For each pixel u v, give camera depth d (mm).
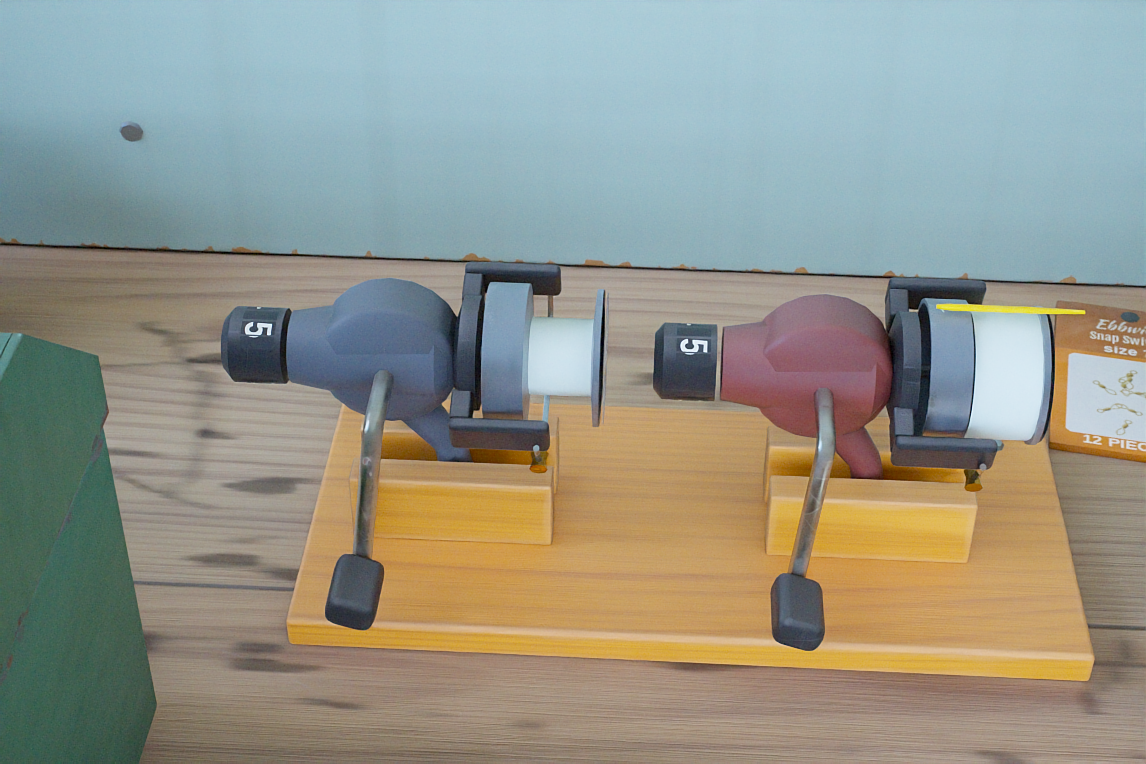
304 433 692
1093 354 728
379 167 754
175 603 621
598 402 584
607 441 671
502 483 612
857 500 606
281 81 733
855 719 581
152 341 738
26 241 787
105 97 742
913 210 752
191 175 762
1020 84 714
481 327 601
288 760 567
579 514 639
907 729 578
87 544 500
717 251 769
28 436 450
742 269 774
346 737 574
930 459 579
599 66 720
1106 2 692
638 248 771
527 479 614
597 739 574
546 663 599
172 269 779
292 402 707
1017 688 592
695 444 670
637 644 595
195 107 742
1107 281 767
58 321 748
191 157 757
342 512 639
